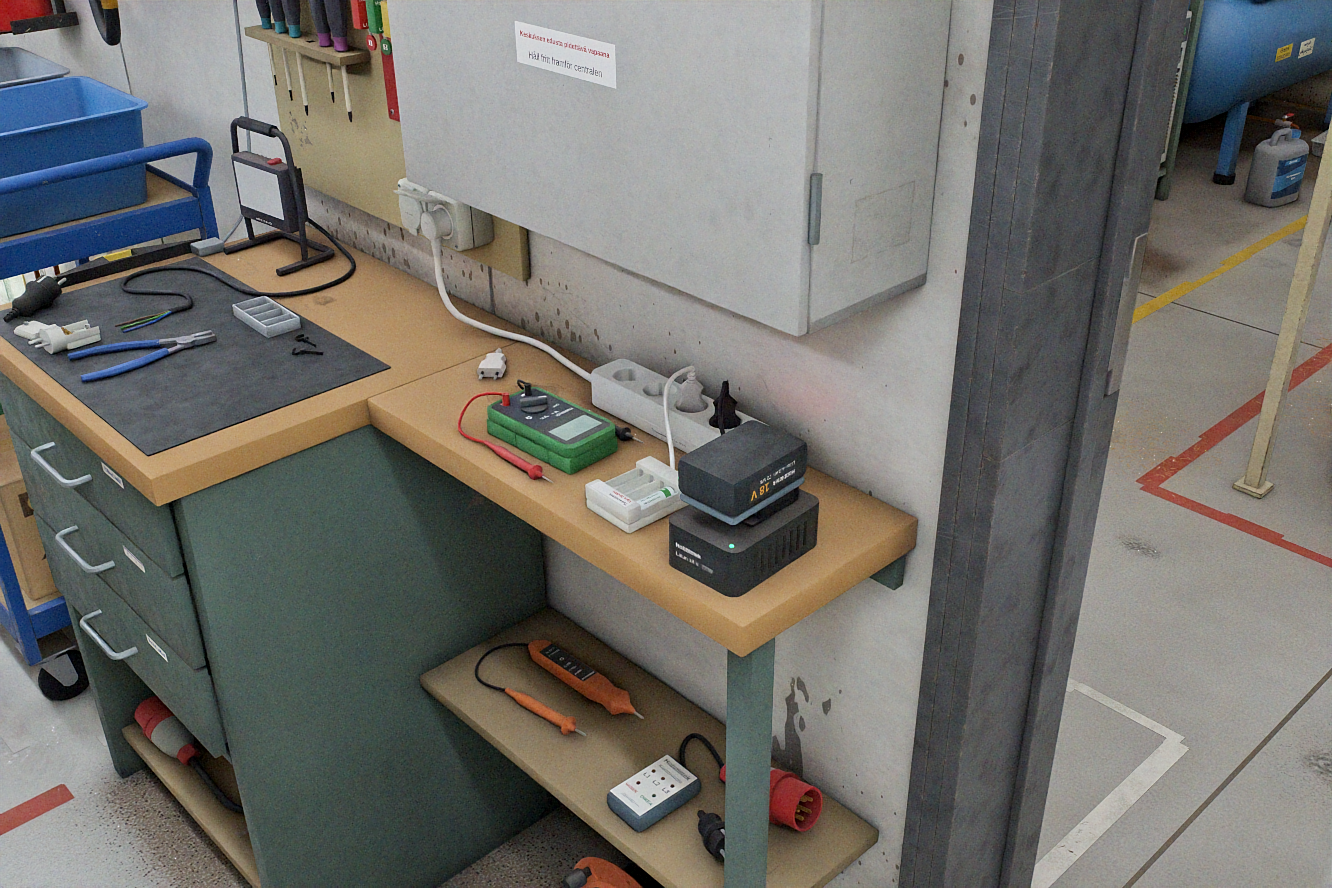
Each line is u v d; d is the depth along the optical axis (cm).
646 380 157.6
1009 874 166.5
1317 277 422.7
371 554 174.4
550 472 147.8
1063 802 223.3
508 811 214.0
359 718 183.5
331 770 183.3
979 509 131.1
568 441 146.7
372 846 194.6
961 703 142.8
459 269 189.1
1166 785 226.6
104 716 223.0
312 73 197.1
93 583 188.3
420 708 191.3
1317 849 213.7
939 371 130.2
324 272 200.3
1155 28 115.2
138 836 218.4
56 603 236.2
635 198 125.9
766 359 148.1
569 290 171.2
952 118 118.7
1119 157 121.2
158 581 163.6
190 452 152.5
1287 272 426.5
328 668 176.3
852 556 132.9
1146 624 265.8
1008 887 167.7
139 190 226.5
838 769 165.0
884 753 157.2
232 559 159.4
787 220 112.2
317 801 183.6
